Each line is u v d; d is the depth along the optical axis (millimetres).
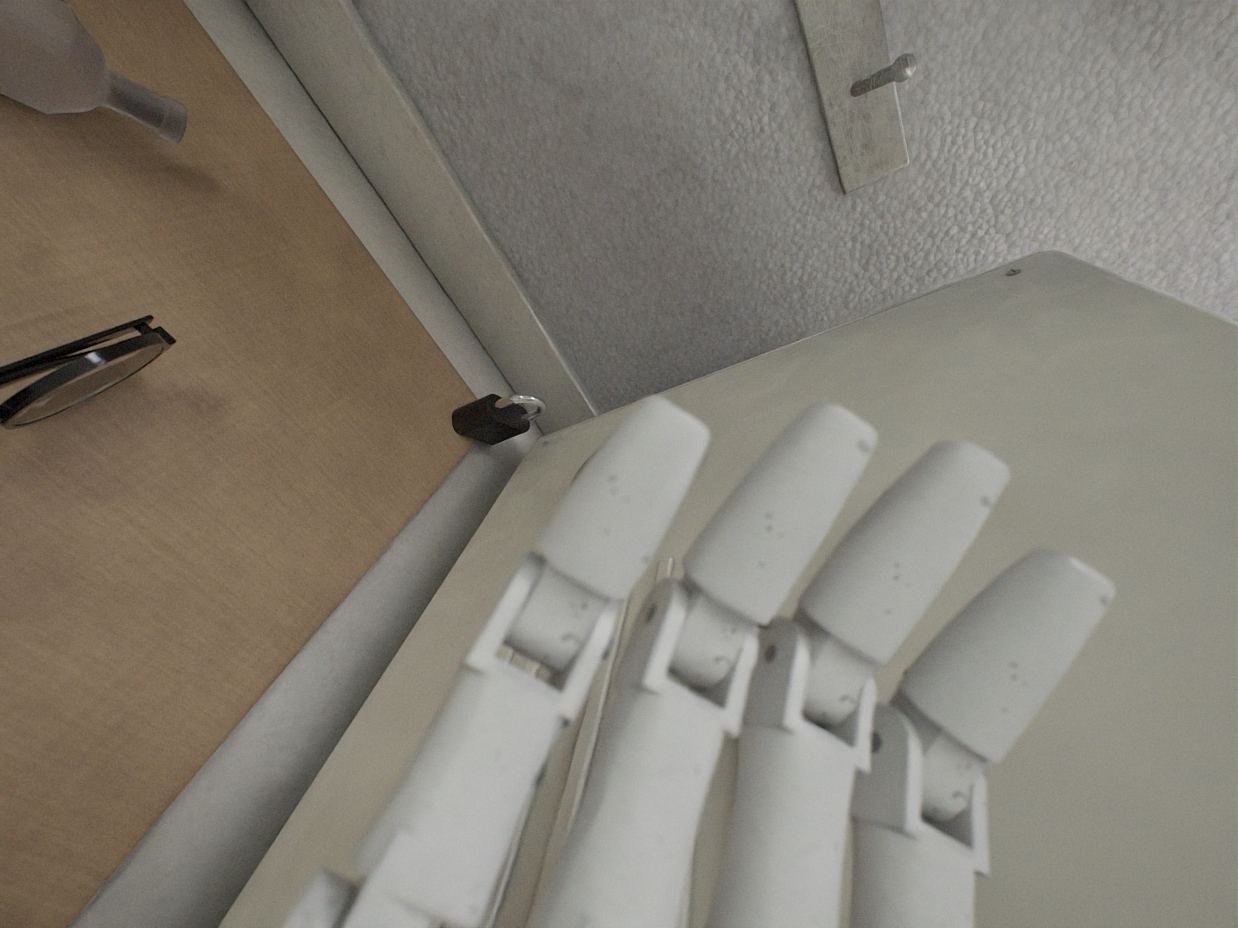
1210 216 278
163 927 171
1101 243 297
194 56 270
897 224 316
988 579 125
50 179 200
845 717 64
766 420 243
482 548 287
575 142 331
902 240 321
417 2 305
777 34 275
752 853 53
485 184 362
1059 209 292
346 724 244
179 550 202
